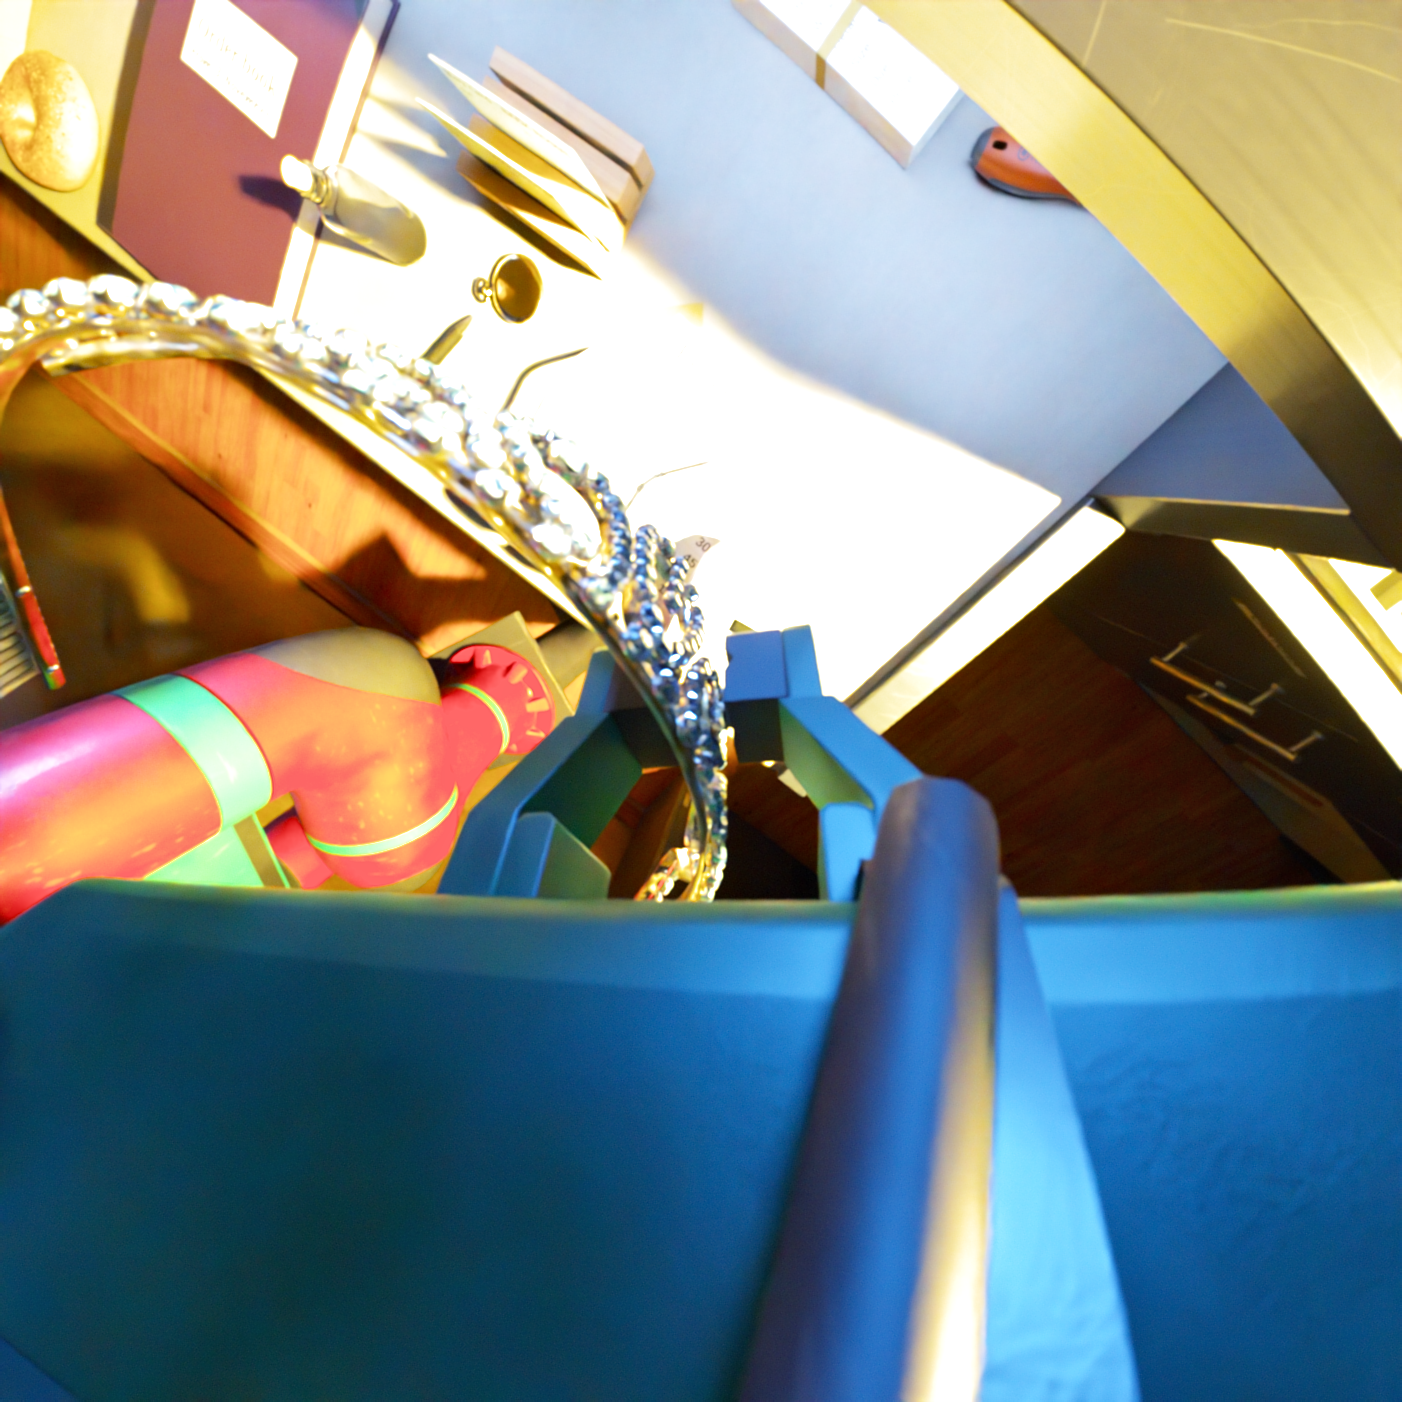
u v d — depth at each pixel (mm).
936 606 367
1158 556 389
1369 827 493
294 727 291
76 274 1275
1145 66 96
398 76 290
